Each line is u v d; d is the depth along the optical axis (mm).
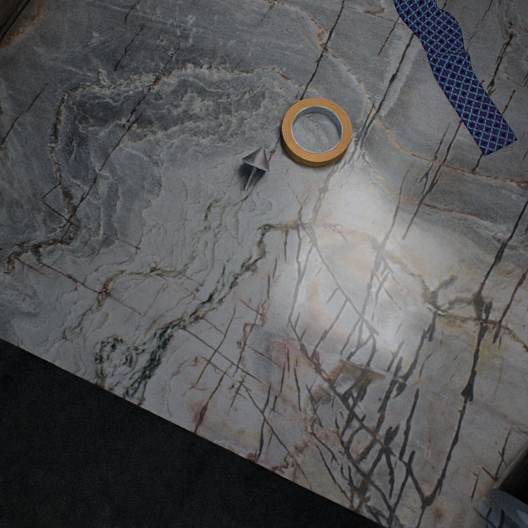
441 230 938
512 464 781
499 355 890
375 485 838
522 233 940
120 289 900
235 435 851
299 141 970
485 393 875
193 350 880
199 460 1598
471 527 827
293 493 1583
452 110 992
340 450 849
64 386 1638
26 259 909
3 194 934
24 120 967
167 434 1613
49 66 994
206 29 1020
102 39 1009
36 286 898
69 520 1552
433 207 947
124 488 1575
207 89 990
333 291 908
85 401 1629
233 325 891
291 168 958
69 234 920
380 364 882
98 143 960
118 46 1007
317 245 926
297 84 997
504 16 1042
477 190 957
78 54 1001
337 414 862
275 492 1582
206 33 1018
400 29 1029
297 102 967
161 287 903
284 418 858
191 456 1600
